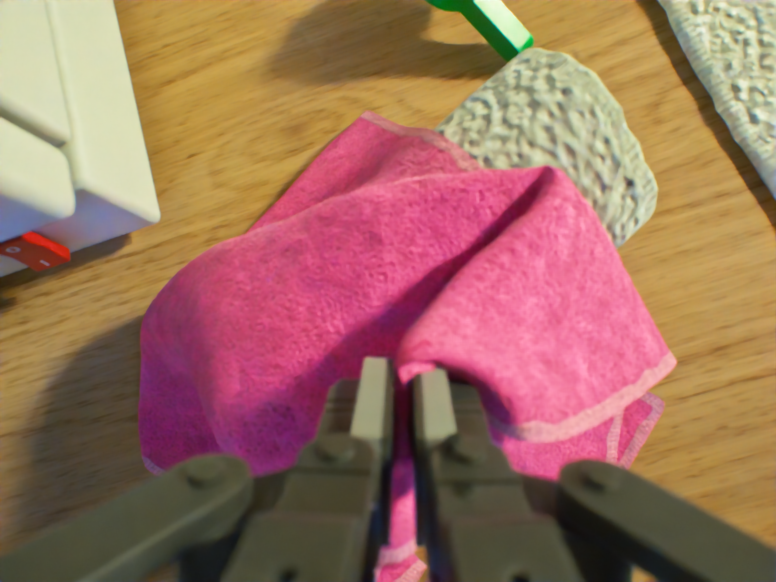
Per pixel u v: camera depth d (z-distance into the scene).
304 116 0.261
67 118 0.204
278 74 0.266
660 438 0.215
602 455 0.211
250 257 0.180
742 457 0.210
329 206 0.171
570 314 0.149
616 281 0.163
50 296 0.267
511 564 0.059
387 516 0.099
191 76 0.274
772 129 0.223
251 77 0.268
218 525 0.077
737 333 0.217
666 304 0.222
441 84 0.252
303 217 0.176
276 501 0.084
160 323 0.209
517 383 0.122
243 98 0.267
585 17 0.246
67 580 0.063
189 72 0.274
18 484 0.255
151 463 0.241
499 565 0.059
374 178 0.194
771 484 0.207
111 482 0.248
